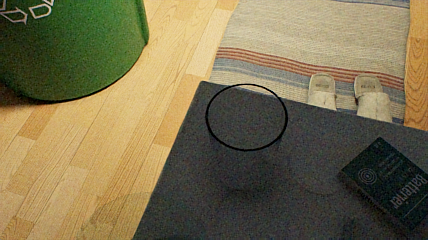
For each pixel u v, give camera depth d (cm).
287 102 46.0
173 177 41.5
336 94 114.4
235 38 128.1
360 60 120.7
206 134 44.2
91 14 97.7
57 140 111.6
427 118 109.0
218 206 39.5
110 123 113.8
